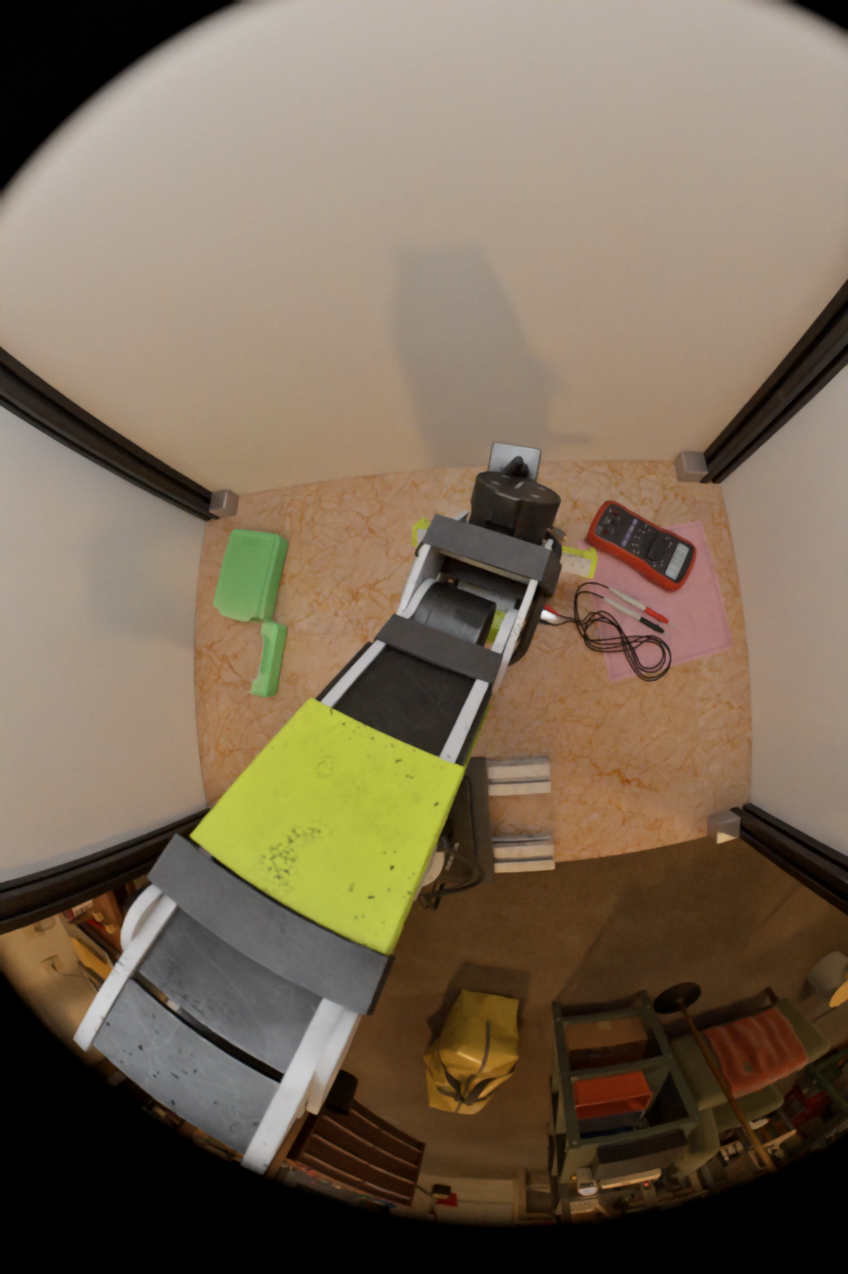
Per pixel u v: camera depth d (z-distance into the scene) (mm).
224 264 168
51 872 110
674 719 490
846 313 200
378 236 189
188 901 54
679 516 547
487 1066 585
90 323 144
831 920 934
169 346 222
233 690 494
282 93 56
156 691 404
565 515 546
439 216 180
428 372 350
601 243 208
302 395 352
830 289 200
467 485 556
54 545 234
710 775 472
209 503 527
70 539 261
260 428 392
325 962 57
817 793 321
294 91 58
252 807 90
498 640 209
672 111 91
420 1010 904
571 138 123
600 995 928
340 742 124
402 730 142
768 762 432
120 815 268
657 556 492
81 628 277
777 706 426
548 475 559
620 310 276
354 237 185
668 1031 845
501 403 414
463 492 554
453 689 171
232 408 341
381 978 59
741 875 1034
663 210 171
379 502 551
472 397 399
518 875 1061
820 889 235
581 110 101
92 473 289
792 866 294
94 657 294
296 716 126
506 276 241
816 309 229
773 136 85
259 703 492
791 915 968
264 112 65
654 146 121
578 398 410
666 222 181
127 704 340
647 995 889
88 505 288
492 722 491
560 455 545
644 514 547
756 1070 374
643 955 972
